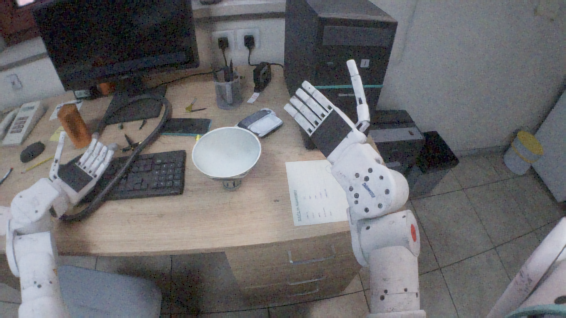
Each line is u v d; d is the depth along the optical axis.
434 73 1.195
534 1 0.889
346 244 0.678
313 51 0.534
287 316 1.083
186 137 0.750
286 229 0.570
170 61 0.762
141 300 0.683
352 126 0.475
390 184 0.373
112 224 0.550
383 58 0.542
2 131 0.702
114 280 0.718
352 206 0.408
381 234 0.390
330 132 0.494
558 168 1.422
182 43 0.729
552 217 1.393
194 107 0.844
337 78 0.568
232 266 0.674
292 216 0.592
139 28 0.661
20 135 0.719
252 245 0.549
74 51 0.650
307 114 0.539
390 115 1.239
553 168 1.469
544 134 1.532
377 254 0.386
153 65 0.758
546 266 0.117
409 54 1.102
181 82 0.949
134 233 0.541
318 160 0.703
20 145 0.715
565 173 1.361
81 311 0.625
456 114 1.438
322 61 0.532
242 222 0.578
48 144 0.721
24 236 0.362
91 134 0.755
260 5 0.836
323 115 0.522
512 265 1.188
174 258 1.241
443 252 1.281
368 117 0.463
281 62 1.063
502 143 1.765
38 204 0.397
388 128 1.173
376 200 0.384
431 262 1.246
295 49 0.705
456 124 1.505
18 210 0.365
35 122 0.784
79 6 0.558
